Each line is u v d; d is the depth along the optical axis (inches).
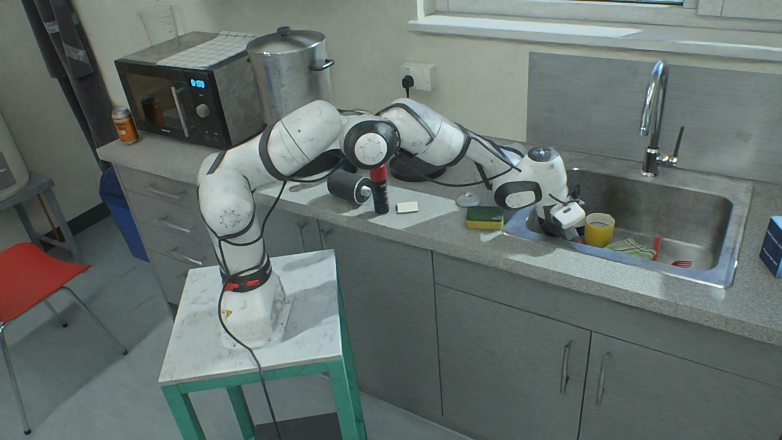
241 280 53.66
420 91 81.95
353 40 83.46
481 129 79.93
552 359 62.64
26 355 104.21
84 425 89.92
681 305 49.50
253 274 54.08
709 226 64.90
